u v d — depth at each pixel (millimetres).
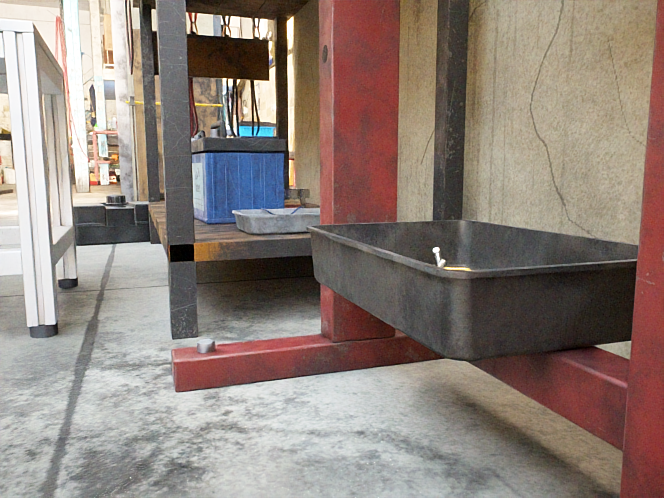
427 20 1177
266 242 898
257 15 2027
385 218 721
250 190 1180
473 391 666
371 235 633
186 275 863
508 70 934
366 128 696
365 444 538
